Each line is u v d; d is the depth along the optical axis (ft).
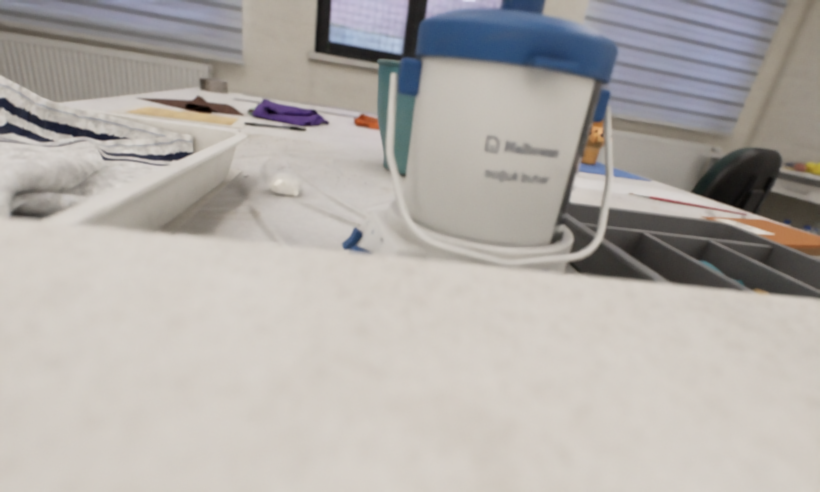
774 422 0.409
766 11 11.480
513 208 0.835
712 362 0.489
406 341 0.431
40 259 0.454
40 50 8.579
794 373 0.496
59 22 8.762
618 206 2.425
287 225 1.301
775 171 4.136
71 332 0.366
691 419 0.394
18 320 0.369
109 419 0.295
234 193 1.517
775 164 4.055
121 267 0.465
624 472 0.325
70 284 0.425
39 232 0.500
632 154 12.030
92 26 8.891
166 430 0.295
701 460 0.349
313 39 9.745
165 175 0.944
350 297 0.487
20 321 0.368
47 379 0.318
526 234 0.868
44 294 0.405
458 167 0.825
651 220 1.596
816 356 0.542
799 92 11.733
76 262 0.460
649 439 0.362
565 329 0.501
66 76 8.822
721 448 0.366
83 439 0.278
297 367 0.372
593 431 0.359
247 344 0.388
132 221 0.909
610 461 0.333
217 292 0.453
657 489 0.315
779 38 11.868
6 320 0.366
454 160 0.826
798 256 1.365
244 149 2.280
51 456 0.265
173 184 1.076
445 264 0.599
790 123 11.909
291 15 9.474
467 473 0.301
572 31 0.710
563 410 0.377
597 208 1.552
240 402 0.327
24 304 0.388
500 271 0.609
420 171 0.895
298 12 9.475
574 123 0.804
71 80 8.865
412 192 0.934
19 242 0.476
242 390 0.338
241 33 9.436
